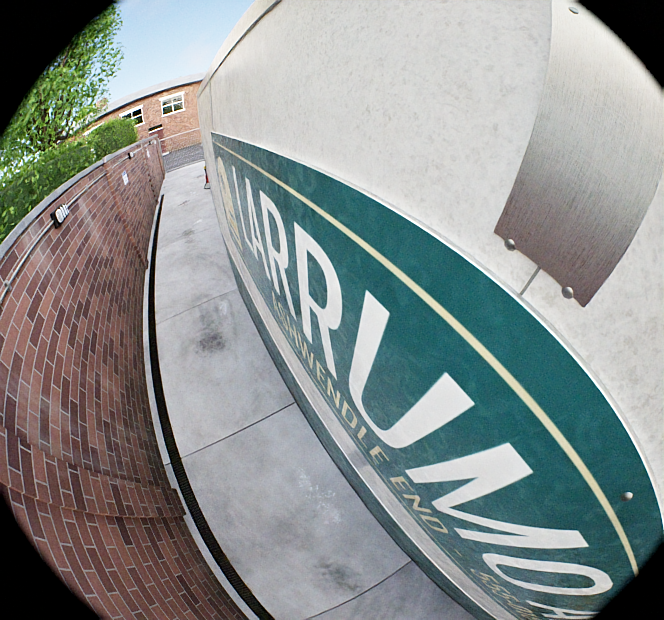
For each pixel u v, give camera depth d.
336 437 0.842
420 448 0.264
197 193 4.621
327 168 0.209
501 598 0.184
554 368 0.093
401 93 0.105
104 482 0.522
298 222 0.304
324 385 0.568
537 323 0.097
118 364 1.270
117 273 1.682
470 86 0.071
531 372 0.107
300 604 0.721
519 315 0.105
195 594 0.458
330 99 0.155
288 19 0.117
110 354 1.196
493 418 0.144
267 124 0.277
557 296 0.088
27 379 0.296
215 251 2.988
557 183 0.065
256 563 0.909
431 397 0.205
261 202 0.421
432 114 0.099
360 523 1.195
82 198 0.990
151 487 0.883
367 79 0.116
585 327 0.077
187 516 1.027
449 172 0.113
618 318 0.059
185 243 3.119
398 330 0.211
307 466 1.444
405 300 0.186
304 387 0.961
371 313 0.240
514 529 0.142
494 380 0.134
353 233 0.208
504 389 0.129
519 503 0.133
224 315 2.260
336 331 0.345
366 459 0.546
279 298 0.608
